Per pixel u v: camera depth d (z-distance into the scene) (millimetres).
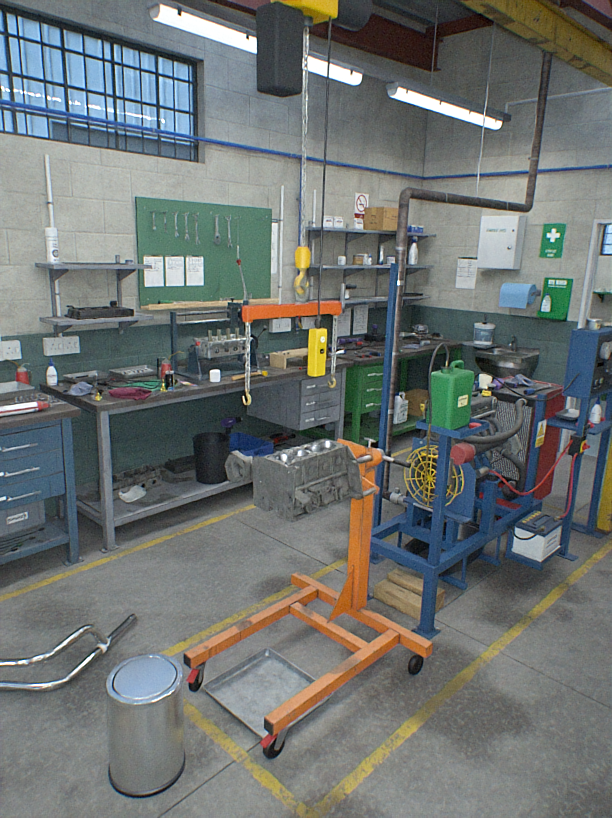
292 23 1864
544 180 5399
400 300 3263
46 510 4020
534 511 3532
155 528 3931
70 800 2036
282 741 2213
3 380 3661
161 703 1993
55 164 3632
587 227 5218
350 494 2482
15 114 3507
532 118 5388
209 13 3064
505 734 2365
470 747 2297
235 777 2135
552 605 3229
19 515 3428
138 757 2015
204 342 4094
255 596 3212
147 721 1986
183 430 4686
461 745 2304
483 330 5775
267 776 2143
